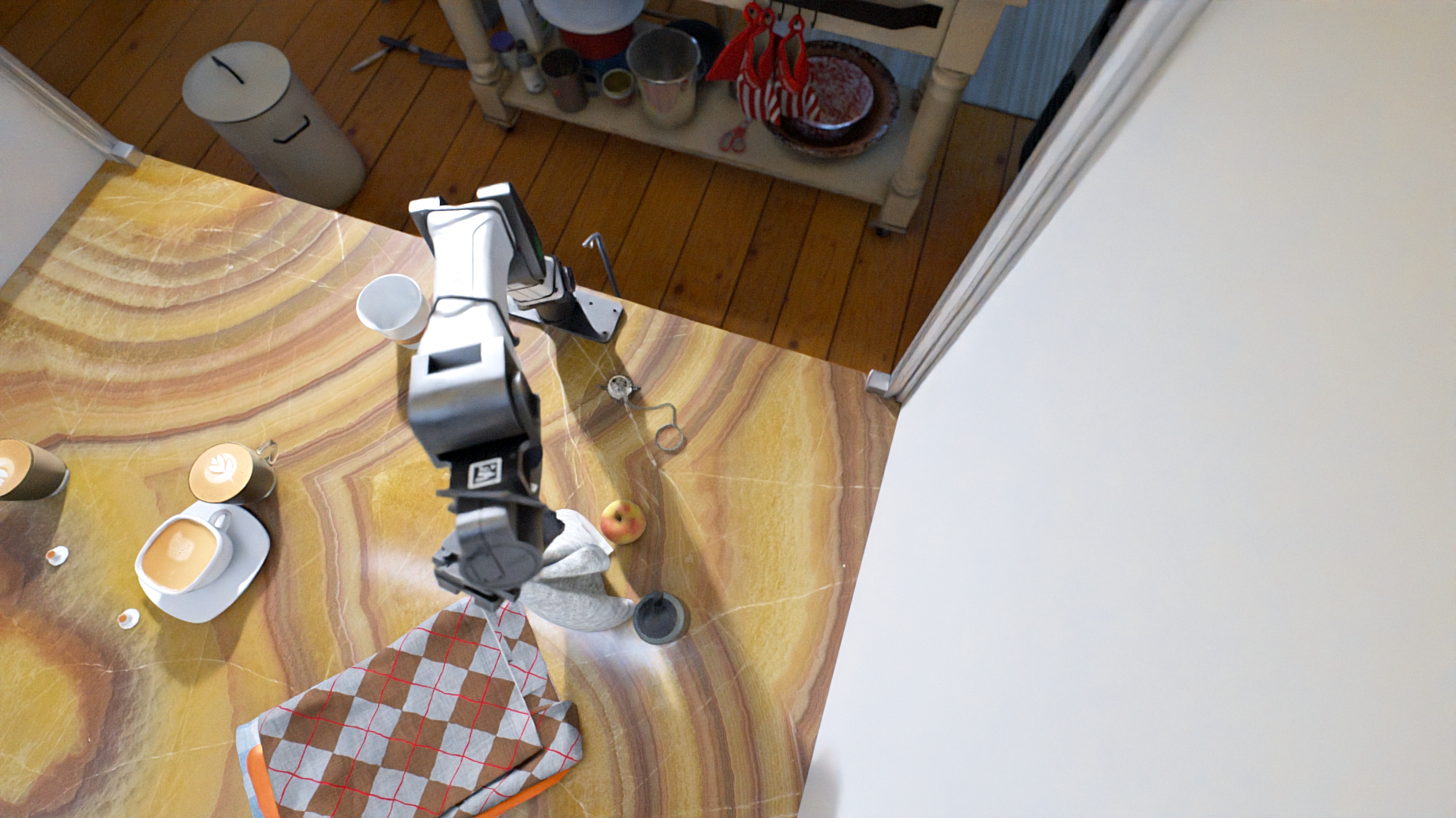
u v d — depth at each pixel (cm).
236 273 108.5
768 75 143.6
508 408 47.6
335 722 83.5
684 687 88.3
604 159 214.4
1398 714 15.1
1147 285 33.8
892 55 231.4
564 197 209.1
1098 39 153.1
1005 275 63.5
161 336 104.4
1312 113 24.9
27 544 93.1
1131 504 29.0
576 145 216.1
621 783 84.3
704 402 102.3
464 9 170.7
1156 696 23.5
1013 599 38.3
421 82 224.0
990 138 220.4
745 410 102.0
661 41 185.1
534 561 48.4
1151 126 39.7
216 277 108.2
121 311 105.8
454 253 56.9
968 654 42.6
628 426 100.8
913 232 207.1
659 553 94.3
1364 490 17.8
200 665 88.1
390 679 85.5
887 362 191.6
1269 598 19.8
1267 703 18.7
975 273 66.6
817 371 104.5
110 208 112.4
